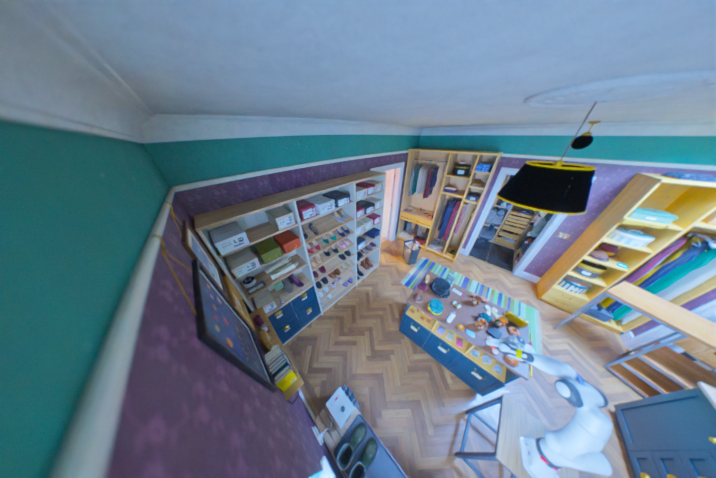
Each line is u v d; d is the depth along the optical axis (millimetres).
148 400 218
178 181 1133
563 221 2472
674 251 1682
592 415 706
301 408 1317
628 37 313
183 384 298
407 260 3646
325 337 2371
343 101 928
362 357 2127
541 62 438
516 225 3764
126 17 237
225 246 1234
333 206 1957
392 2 246
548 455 837
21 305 148
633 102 849
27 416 119
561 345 2092
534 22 284
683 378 1381
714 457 907
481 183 2809
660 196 1767
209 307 628
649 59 395
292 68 471
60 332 167
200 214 1275
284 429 668
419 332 2020
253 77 515
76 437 129
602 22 276
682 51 353
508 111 1248
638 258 1831
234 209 1339
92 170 362
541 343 2133
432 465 1334
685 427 1063
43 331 154
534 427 1028
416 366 2008
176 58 364
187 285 567
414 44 366
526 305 2650
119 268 300
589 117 1450
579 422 736
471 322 1622
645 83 507
